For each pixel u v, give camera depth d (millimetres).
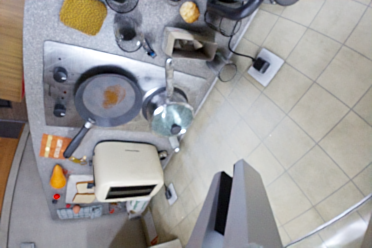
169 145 826
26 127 1308
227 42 552
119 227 1103
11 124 1262
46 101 455
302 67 379
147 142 753
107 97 511
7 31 390
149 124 546
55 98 460
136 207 908
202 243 57
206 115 676
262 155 455
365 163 257
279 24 434
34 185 1034
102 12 354
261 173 451
